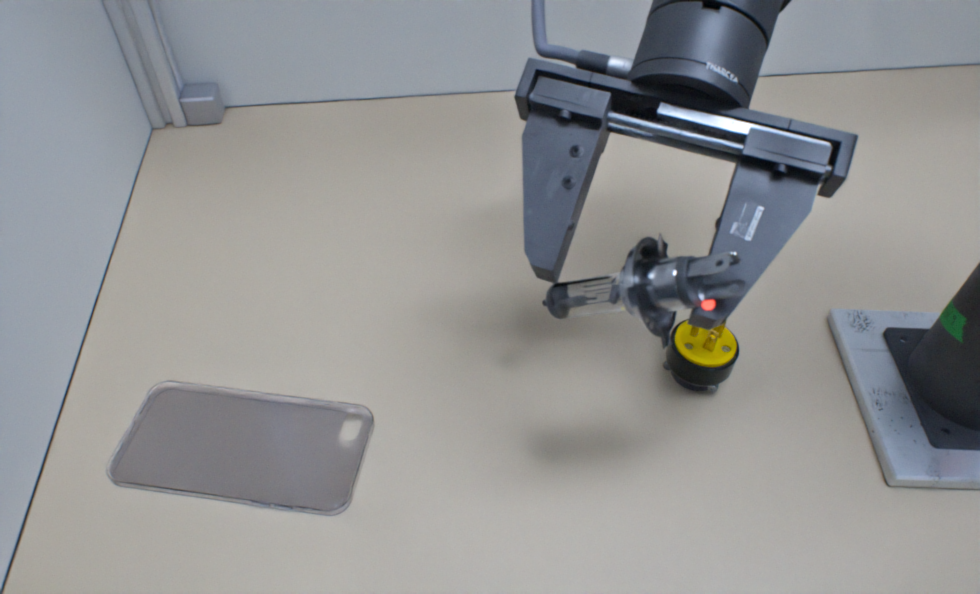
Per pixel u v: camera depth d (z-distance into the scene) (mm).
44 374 426
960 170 623
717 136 340
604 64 341
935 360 425
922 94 707
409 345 480
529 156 328
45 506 398
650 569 380
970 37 725
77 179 490
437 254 540
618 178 607
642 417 445
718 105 319
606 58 341
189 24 608
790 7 673
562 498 407
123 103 582
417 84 679
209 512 397
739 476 418
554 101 325
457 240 551
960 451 420
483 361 472
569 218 318
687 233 561
